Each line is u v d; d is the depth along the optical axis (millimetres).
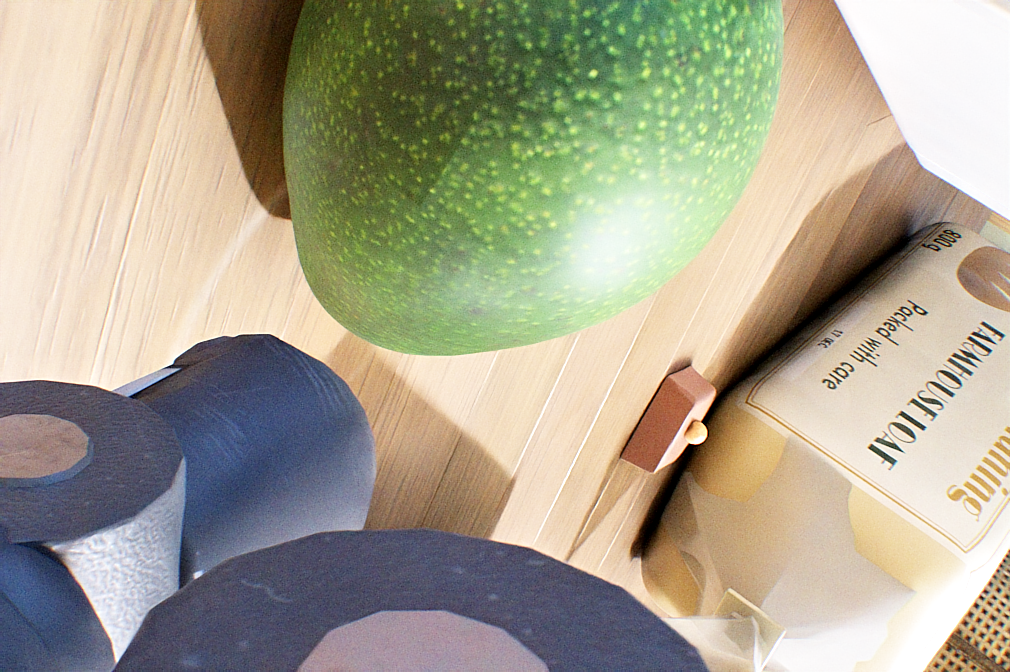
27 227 168
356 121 160
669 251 167
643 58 150
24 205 166
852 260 595
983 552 489
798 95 395
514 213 157
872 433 512
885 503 493
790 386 521
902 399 536
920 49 294
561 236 158
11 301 174
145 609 88
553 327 175
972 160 396
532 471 394
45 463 87
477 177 155
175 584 92
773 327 542
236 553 95
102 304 190
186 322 209
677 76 152
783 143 410
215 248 204
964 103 321
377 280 174
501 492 382
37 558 81
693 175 159
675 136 155
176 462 90
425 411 305
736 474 516
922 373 554
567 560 487
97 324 191
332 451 103
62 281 180
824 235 524
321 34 164
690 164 158
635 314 388
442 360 296
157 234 191
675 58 151
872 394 532
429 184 157
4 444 89
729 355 508
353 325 198
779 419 509
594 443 429
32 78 155
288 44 190
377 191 162
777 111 388
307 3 171
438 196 158
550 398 369
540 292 166
